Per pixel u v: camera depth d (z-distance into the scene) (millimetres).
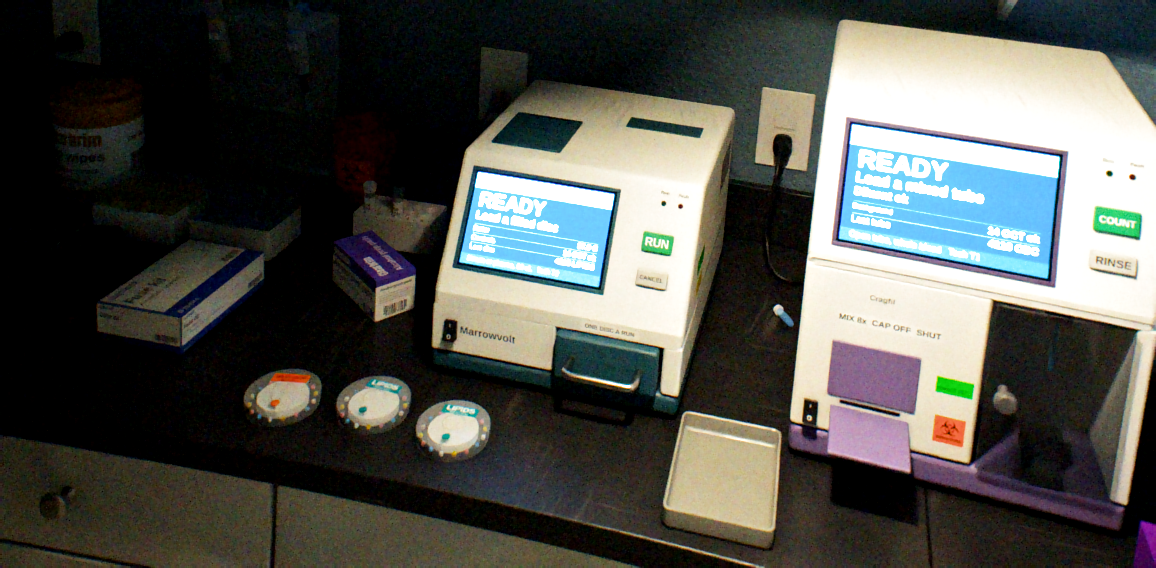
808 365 1162
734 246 1635
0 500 1276
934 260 1104
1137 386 1085
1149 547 1059
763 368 1343
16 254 1386
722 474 1154
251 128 1814
